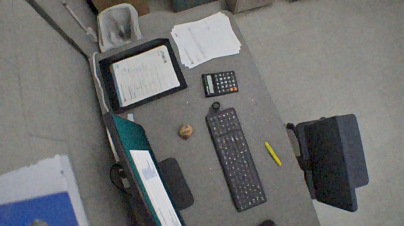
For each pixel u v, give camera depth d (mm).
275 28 1948
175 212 781
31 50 675
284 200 963
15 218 136
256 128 1027
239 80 1071
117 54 1031
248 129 1026
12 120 493
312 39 1932
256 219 947
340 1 2027
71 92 911
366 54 1912
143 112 1039
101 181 900
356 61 1896
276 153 1005
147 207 559
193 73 1077
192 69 1081
